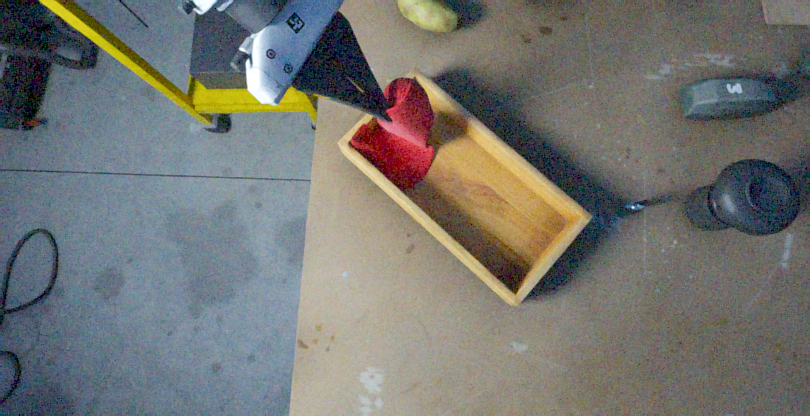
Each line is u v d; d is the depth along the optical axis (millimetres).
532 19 635
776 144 591
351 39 404
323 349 531
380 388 521
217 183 1403
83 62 1419
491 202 561
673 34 629
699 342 533
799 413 515
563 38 628
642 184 579
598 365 527
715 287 548
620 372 525
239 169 1414
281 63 354
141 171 1412
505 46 625
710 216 519
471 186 566
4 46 1190
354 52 409
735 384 522
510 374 525
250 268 1342
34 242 1360
